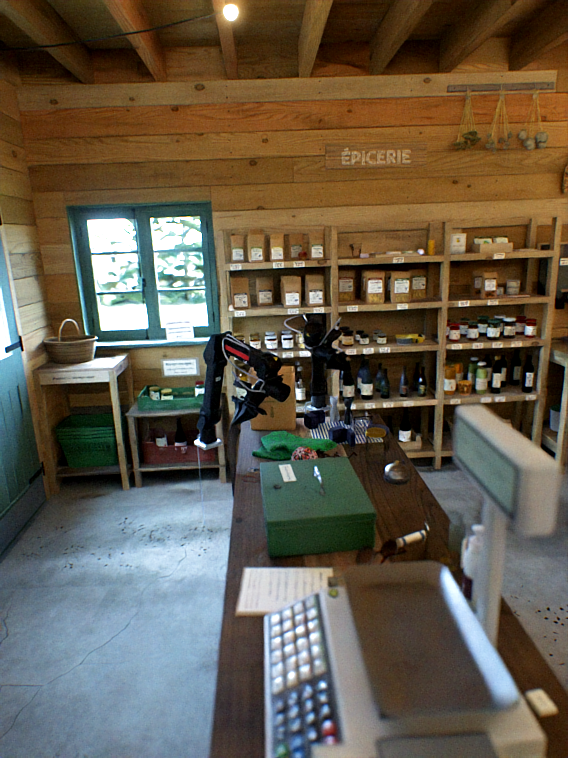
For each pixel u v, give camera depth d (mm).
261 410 1677
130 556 2861
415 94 3456
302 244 3530
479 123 3519
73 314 3740
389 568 1009
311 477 1487
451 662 806
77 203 3544
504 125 3464
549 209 3686
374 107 3466
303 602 1008
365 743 694
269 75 3392
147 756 1742
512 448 702
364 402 3627
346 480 1460
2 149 3143
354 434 1936
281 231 3618
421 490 1609
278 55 3364
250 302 3770
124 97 3389
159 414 3513
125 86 3372
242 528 1438
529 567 2632
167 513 3298
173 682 2031
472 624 859
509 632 1029
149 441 3784
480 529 1066
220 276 3346
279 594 1158
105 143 3454
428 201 3636
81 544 2994
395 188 3604
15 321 3190
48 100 3375
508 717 741
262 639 1037
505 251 3424
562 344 3697
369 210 3637
